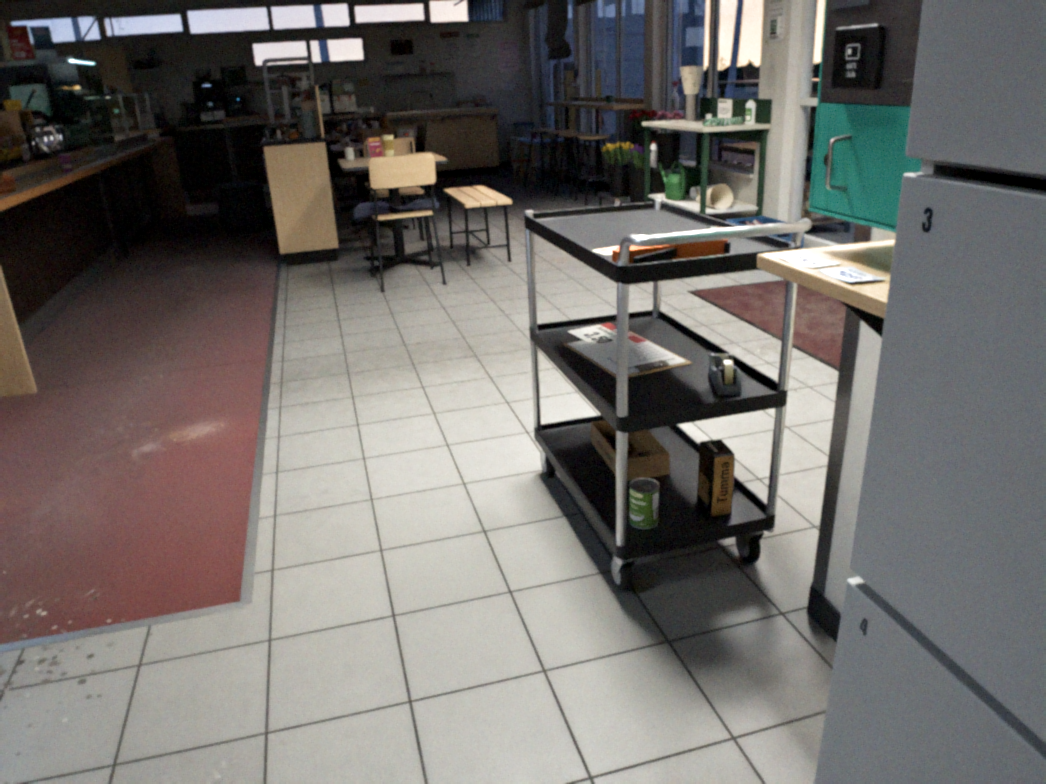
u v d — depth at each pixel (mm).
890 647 782
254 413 3114
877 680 810
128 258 6328
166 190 8205
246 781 1438
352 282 5118
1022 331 575
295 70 10099
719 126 5356
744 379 1915
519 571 2034
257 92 10072
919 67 635
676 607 1864
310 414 3078
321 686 1669
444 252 5871
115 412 3193
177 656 1774
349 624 1861
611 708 1574
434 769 1450
